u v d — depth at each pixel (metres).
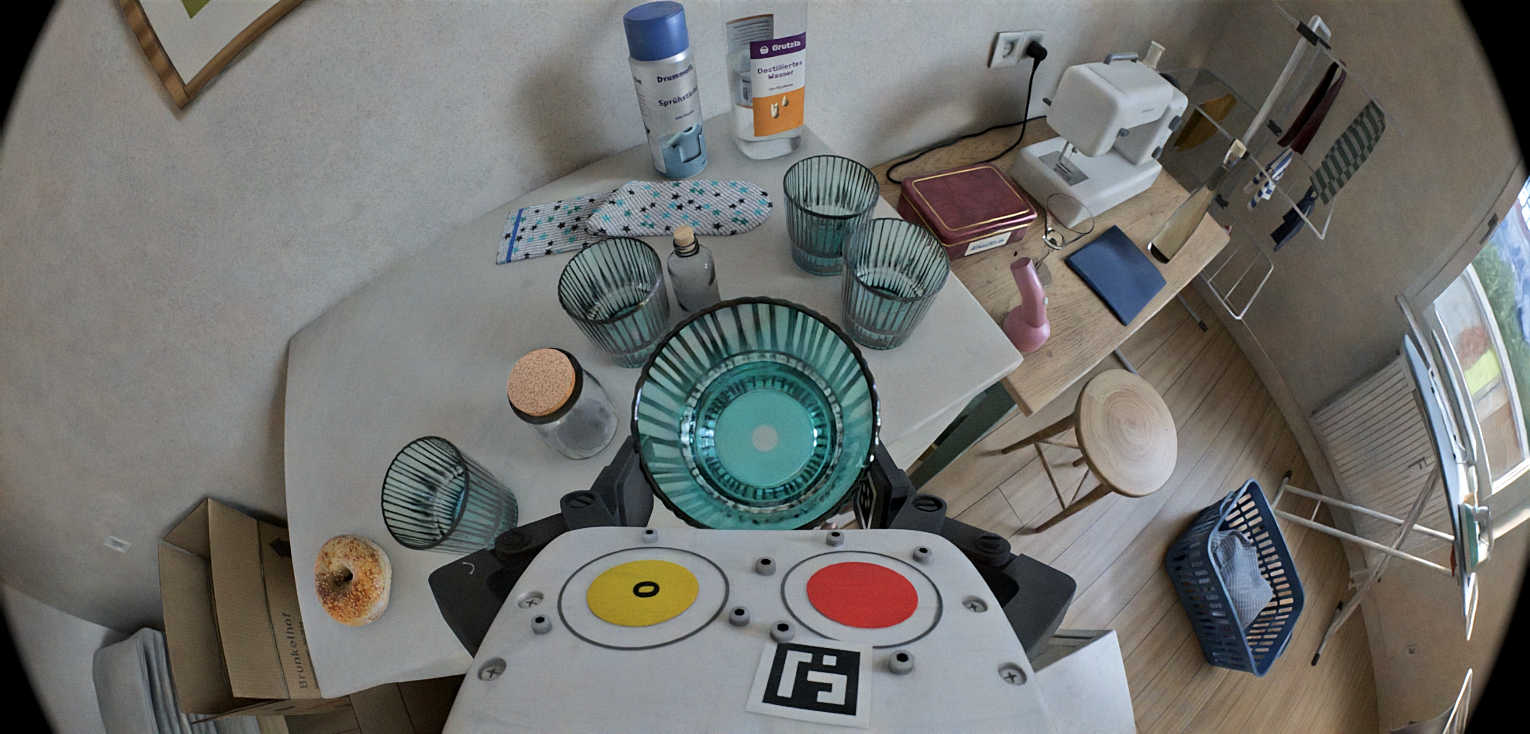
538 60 0.419
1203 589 0.990
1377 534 0.704
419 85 0.363
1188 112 1.246
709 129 0.573
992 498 1.259
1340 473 0.933
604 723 0.050
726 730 0.050
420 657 0.296
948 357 0.410
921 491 1.283
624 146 0.576
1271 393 1.324
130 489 0.340
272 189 0.326
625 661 0.062
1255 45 0.793
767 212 0.491
